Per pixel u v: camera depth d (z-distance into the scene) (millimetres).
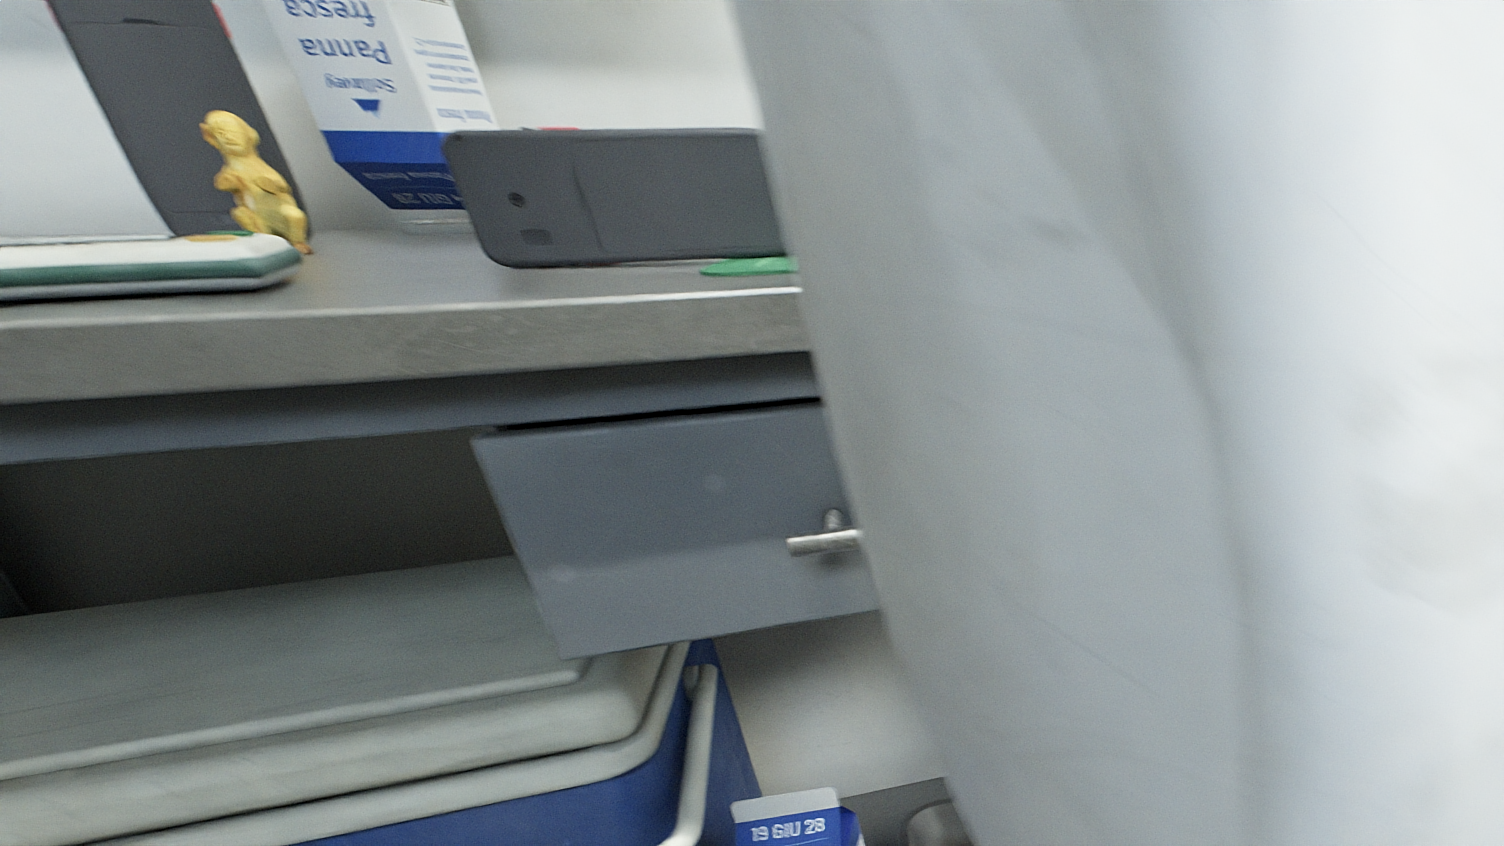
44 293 420
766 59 134
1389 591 58
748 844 698
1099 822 101
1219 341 57
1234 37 50
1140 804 89
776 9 122
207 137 574
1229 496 60
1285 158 52
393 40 655
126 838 543
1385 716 60
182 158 607
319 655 632
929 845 1003
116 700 585
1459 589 59
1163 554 71
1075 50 61
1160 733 80
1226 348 57
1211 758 73
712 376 500
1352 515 56
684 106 831
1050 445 84
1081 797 104
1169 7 52
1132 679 82
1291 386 55
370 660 625
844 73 105
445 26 696
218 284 443
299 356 414
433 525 887
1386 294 54
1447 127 53
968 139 80
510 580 736
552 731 593
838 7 100
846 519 548
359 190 782
